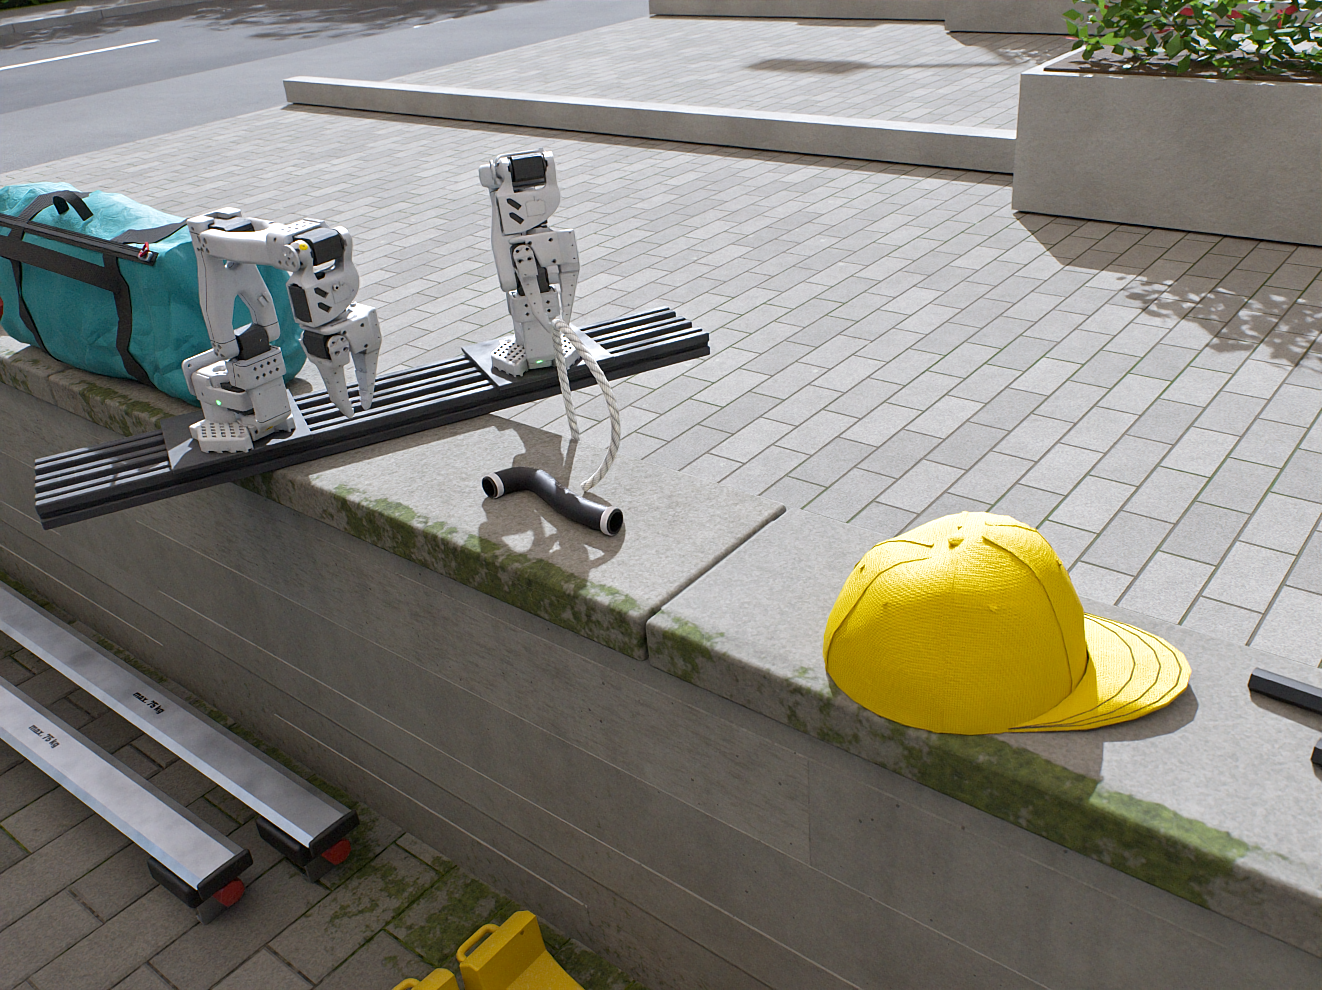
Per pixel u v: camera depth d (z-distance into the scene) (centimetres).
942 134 422.7
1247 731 80.6
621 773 115.0
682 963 123.7
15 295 159.7
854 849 97.2
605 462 116.1
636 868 121.2
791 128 461.4
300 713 160.4
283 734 167.7
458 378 138.6
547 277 129.7
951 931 93.9
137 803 149.1
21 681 191.5
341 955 137.8
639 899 123.6
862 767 92.2
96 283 140.1
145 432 145.7
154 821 145.9
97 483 121.7
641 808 115.5
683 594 100.8
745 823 105.4
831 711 87.7
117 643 197.9
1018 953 90.1
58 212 148.9
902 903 96.3
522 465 124.3
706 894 114.8
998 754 80.6
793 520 110.1
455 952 137.3
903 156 436.2
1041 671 81.3
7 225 155.1
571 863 129.7
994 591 80.7
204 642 171.8
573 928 136.2
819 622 95.6
